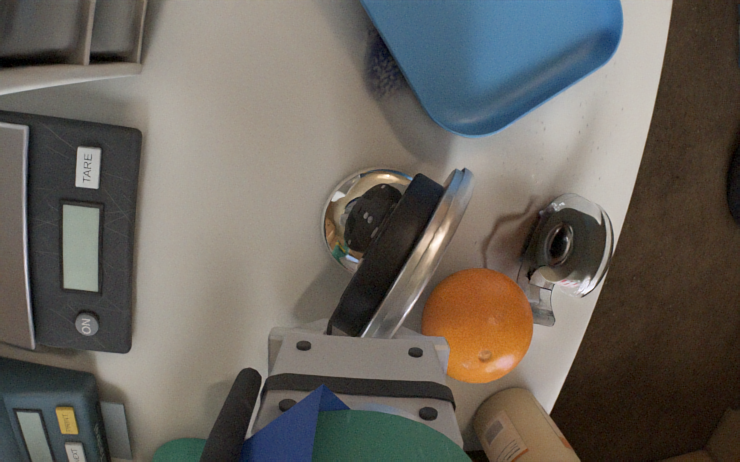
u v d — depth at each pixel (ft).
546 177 1.143
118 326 1.036
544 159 1.126
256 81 0.968
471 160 1.098
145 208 1.016
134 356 1.129
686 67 3.701
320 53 0.970
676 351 4.873
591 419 4.953
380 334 0.700
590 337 4.497
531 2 0.987
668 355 4.863
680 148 3.964
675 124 3.872
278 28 0.939
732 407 5.681
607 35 1.008
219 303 1.117
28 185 0.870
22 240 0.867
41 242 0.914
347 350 0.611
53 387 1.004
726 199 4.278
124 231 0.969
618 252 4.210
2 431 0.928
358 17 0.956
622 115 1.121
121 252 0.982
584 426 4.971
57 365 1.105
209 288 1.101
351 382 0.518
